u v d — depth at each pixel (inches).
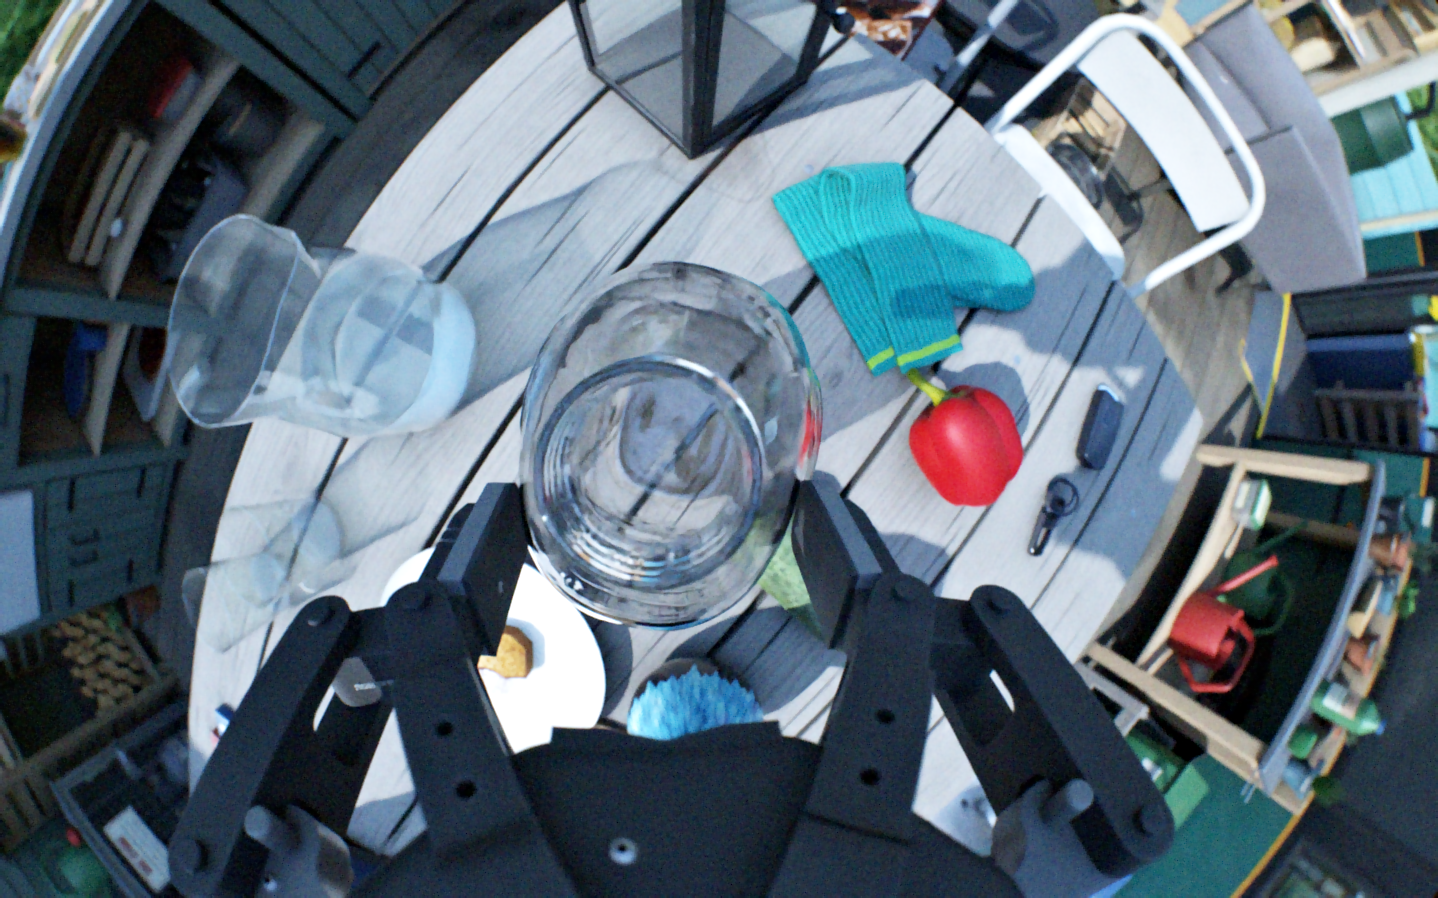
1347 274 18.41
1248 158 11.53
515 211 12.44
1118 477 14.04
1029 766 2.09
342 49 27.70
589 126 12.30
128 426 30.58
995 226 13.08
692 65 8.05
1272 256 28.53
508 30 37.69
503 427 13.39
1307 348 46.14
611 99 12.24
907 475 13.59
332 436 12.69
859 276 12.71
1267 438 45.35
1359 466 17.94
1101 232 24.50
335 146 37.73
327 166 37.92
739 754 2.07
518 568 4.26
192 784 13.59
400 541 13.07
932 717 14.41
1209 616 33.29
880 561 3.68
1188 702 29.01
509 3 37.23
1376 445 21.21
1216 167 14.10
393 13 29.16
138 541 33.22
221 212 31.04
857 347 13.21
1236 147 11.81
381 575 13.13
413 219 12.26
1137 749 32.03
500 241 12.50
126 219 18.49
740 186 12.68
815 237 12.57
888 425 13.45
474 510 3.77
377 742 2.51
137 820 17.87
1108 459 13.95
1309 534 29.02
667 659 13.73
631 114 12.33
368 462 12.82
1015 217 13.08
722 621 13.70
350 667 2.43
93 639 29.98
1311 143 18.60
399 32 31.94
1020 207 13.05
